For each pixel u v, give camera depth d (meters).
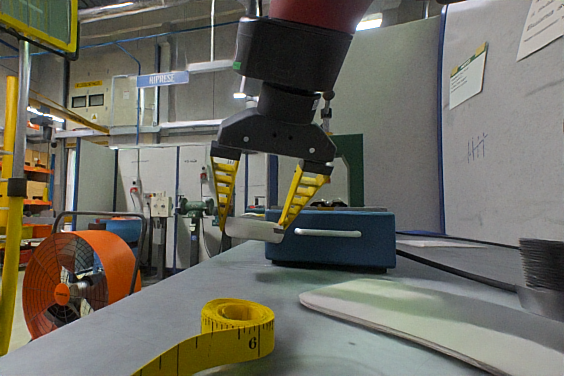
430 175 1.403
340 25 0.259
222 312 0.192
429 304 0.267
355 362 0.173
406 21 6.941
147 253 4.487
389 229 0.419
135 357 0.173
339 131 1.532
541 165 0.860
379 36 1.512
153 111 8.514
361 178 0.874
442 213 1.350
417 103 1.441
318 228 0.446
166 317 0.236
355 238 0.431
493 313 0.262
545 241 0.304
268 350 0.176
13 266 0.807
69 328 0.213
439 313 0.246
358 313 0.237
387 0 6.791
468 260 0.585
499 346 0.202
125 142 8.712
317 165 0.355
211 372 0.158
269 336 0.178
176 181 4.437
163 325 0.220
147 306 0.262
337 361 0.173
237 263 0.476
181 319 0.232
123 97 8.843
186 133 8.264
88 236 1.582
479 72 1.103
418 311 0.247
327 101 0.826
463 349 0.188
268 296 0.298
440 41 1.416
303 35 0.262
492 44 1.075
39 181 9.701
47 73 9.936
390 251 0.417
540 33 0.917
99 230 1.755
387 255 0.418
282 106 0.302
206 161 4.324
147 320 0.229
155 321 0.227
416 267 0.482
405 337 0.203
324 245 0.442
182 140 8.350
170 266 4.364
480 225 1.078
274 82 0.288
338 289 0.308
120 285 1.514
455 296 0.299
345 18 0.257
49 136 6.085
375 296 0.286
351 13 0.256
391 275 0.415
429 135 1.416
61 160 9.278
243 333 0.168
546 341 0.226
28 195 8.673
